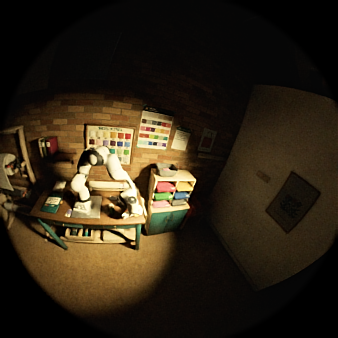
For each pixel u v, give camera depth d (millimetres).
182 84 981
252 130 1387
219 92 1158
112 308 463
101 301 488
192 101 1128
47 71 307
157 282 965
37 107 447
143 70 775
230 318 434
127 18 337
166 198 1319
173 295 824
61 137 760
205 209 1794
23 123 396
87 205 781
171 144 1338
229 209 1748
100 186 1067
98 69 585
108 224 797
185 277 1097
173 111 1123
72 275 585
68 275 550
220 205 1956
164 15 405
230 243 1574
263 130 1211
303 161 697
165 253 1415
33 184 686
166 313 573
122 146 1110
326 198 374
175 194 1435
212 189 2200
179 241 1675
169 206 1414
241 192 1566
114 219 856
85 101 719
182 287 948
